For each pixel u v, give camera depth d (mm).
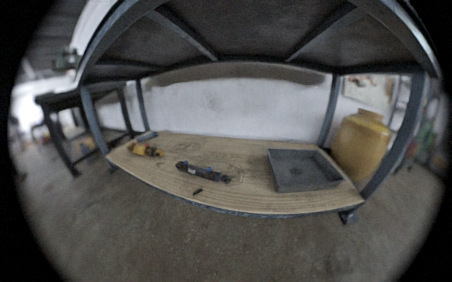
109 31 99
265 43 419
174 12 171
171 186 414
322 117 769
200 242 313
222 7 181
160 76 896
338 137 591
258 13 201
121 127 1437
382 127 262
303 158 605
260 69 732
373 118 326
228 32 336
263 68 724
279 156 631
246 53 596
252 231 368
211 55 550
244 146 782
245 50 543
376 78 381
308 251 223
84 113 1183
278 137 950
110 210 309
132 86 1008
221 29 311
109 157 529
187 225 382
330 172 420
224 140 875
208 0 148
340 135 567
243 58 631
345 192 302
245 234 356
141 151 581
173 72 860
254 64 723
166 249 251
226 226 396
